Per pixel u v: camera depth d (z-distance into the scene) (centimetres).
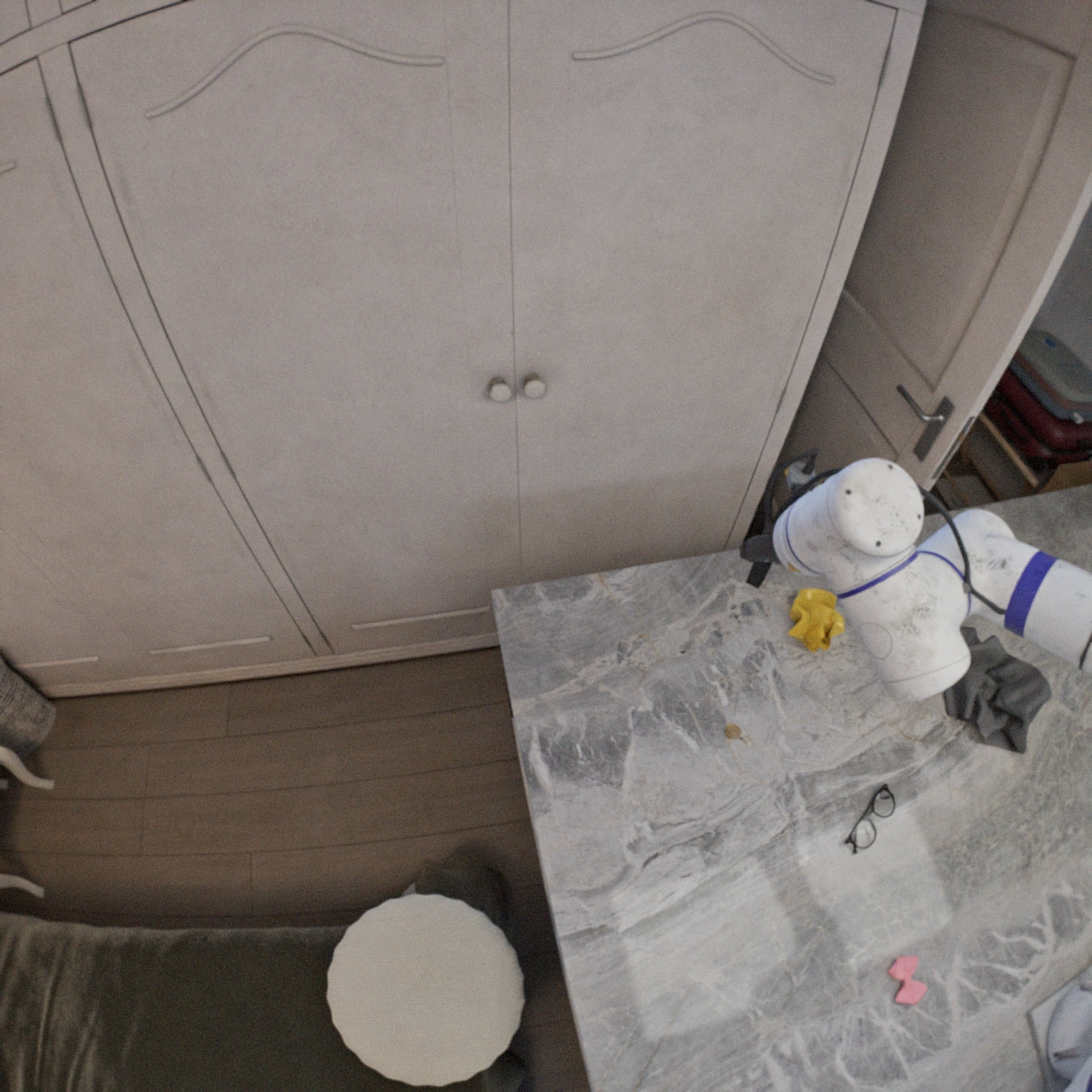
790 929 81.6
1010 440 206.0
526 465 138.6
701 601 119.5
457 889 116.5
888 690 59.1
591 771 98.0
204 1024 82.3
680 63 75.1
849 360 157.4
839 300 156.1
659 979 77.5
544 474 142.2
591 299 107.2
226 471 120.7
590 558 173.4
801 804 94.4
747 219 98.7
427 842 162.3
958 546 58.5
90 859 146.5
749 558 79.7
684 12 68.7
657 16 68.9
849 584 58.4
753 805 94.5
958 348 116.1
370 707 187.4
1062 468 182.5
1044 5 62.3
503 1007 85.8
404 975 86.1
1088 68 60.8
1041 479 226.5
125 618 152.5
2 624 142.0
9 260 71.5
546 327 110.3
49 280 77.2
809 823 92.3
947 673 53.8
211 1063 77.7
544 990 138.2
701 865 88.5
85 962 84.7
